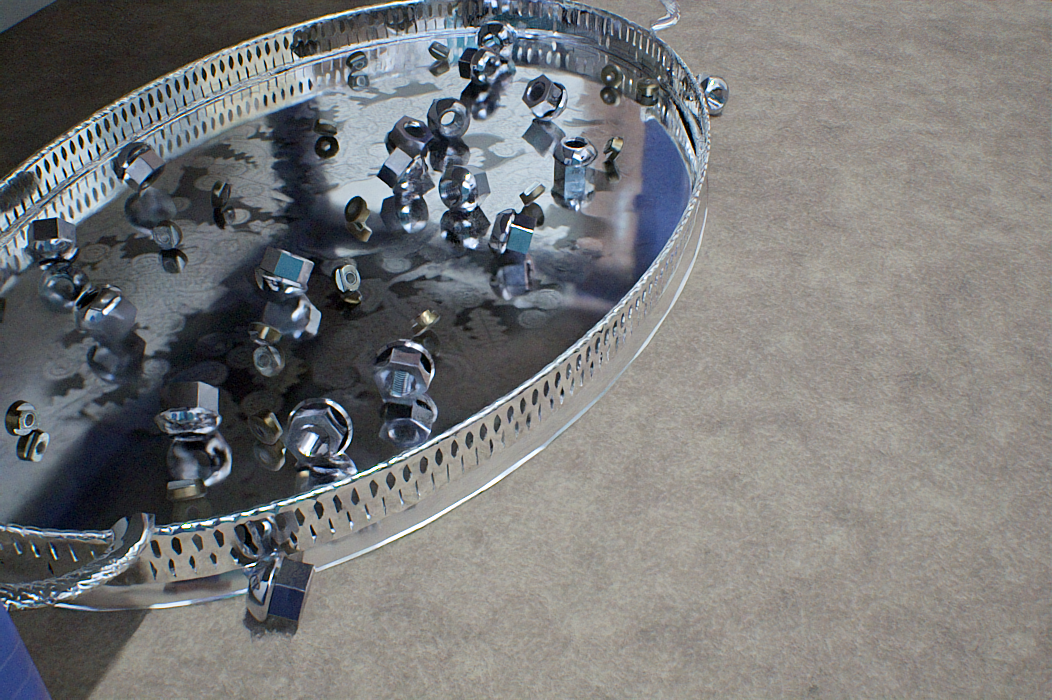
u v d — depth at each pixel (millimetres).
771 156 603
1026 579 371
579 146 559
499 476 405
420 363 411
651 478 408
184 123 604
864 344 472
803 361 463
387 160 529
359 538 375
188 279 487
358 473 358
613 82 641
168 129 598
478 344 453
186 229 519
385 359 413
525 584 368
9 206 512
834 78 684
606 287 485
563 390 420
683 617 358
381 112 616
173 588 356
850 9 775
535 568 374
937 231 545
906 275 514
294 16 752
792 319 486
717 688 337
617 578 371
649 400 442
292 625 354
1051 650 348
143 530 329
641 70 664
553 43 694
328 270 493
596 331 419
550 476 408
